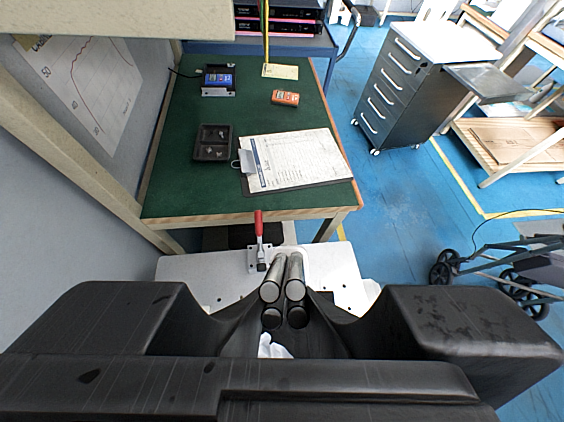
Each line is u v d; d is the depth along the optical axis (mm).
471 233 1529
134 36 201
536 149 1385
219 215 521
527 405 1042
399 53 1403
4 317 284
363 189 1662
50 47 321
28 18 182
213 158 577
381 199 1625
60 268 368
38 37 303
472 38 1381
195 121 680
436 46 1272
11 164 303
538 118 2069
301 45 1013
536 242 864
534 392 1071
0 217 286
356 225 1491
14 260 299
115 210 451
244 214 531
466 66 1231
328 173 603
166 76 772
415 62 1306
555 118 2092
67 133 316
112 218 508
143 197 557
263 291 110
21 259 308
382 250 1408
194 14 192
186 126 665
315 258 548
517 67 1787
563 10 1300
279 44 1002
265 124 699
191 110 707
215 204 529
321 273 529
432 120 1637
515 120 2021
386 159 1855
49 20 185
